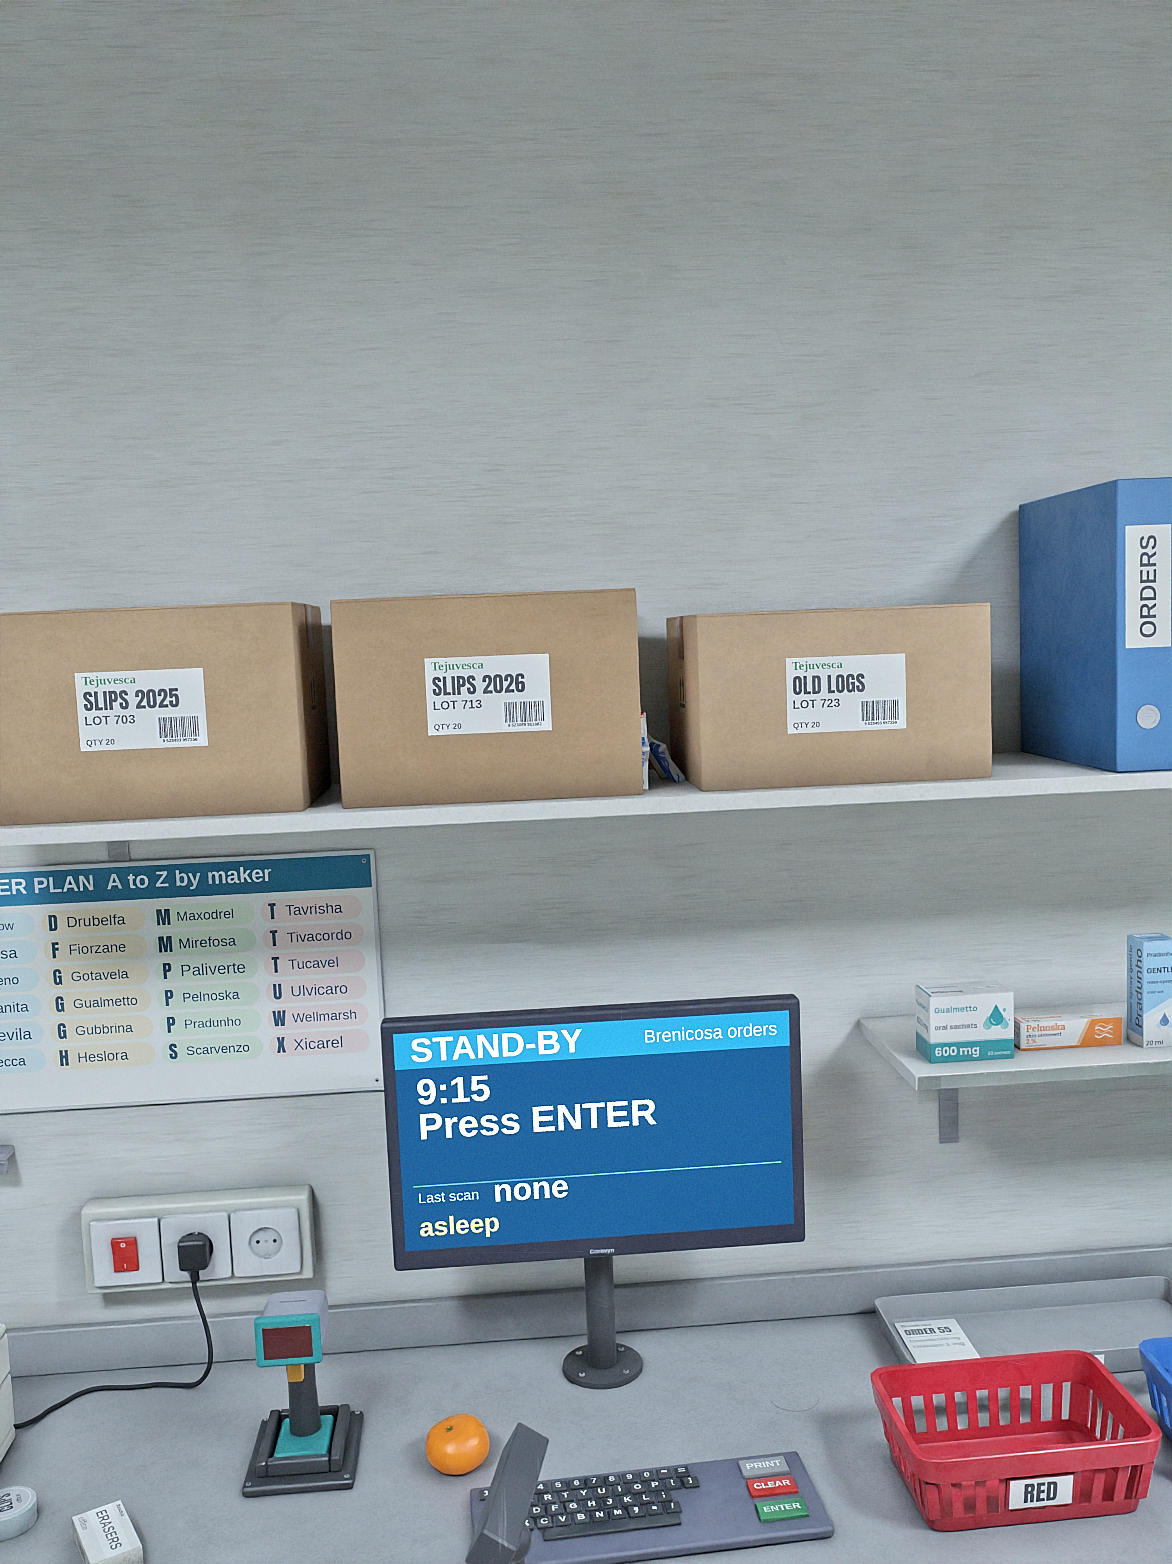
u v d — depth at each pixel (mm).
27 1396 1703
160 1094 1735
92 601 1675
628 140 1668
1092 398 1741
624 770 1460
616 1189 1612
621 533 1714
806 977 1789
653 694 1737
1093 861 1802
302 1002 1736
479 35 1643
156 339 1650
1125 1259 1844
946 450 1734
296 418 1671
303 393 1669
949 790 1465
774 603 1737
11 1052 1715
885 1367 1524
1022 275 1719
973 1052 1600
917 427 1728
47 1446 1593
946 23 1682
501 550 1705
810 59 1674
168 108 1625
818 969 1789
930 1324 1780
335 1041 1744
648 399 1700
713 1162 1618
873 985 1796
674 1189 1618
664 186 1676
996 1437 1526
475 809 1430
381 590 1699
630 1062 1598
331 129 1641
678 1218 1621
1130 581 1469
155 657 1415
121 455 1660
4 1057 1715
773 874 1772
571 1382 1686
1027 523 1707
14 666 1407
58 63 1611
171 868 1707
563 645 1444
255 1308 1778
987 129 1698
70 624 1407
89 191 1628
